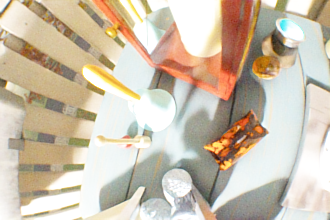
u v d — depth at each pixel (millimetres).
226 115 184
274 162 136
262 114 163
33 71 278
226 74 115
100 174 229
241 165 154
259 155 148
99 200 211
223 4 50
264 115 162
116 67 300
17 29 182
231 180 152
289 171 121
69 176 455
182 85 224
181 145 194
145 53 193
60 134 414
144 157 209
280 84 162
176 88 226
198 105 204
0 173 97
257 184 135
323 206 58
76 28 383
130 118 241
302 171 102
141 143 190
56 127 395
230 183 151
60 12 297
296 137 131
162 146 204
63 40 352
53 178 373
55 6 269
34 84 291
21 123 163
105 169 228
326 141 89
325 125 101
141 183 196
